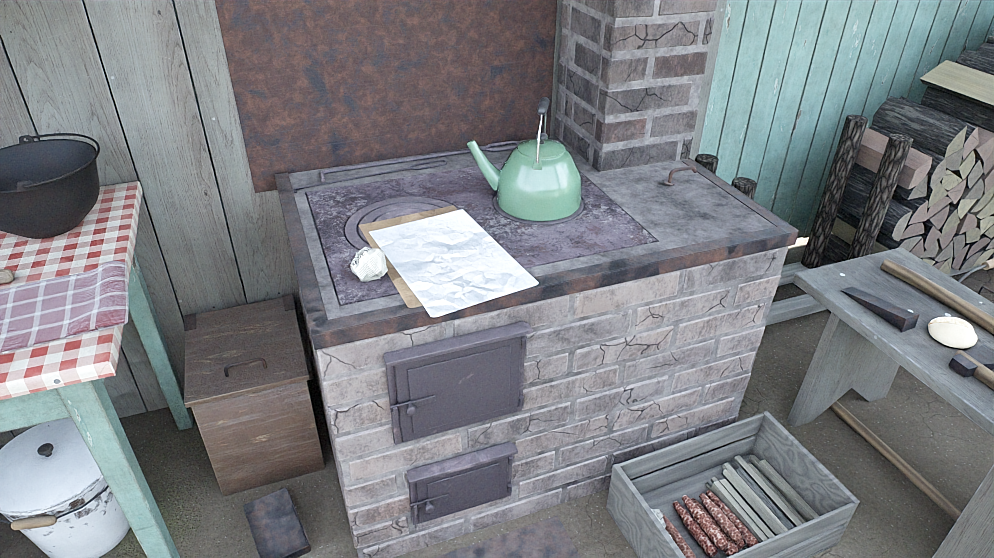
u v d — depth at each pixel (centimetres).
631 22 150.7
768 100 233.8
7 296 116.9
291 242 140.4
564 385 146.7
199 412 155.7
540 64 179.7
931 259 238.2
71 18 136.5
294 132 165.8
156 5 140.8
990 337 156.9
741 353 164.8
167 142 156.7
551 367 142.1
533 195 145.4
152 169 158.7
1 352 105.2
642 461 164.3
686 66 162.1
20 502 138.9
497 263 133.9
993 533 117.6
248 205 172.2
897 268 177.3
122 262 125.6
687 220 150.2
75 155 142.4
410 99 172.0
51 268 126.1
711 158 203.4
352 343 119.8
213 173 164.6
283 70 156.9
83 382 108.9
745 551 142.1
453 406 134.1
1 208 123.5
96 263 127.7
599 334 141.7
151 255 170.1
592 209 153.9
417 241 140.9
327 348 118.4
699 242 142.1
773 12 214.9
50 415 111.1
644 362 152.6
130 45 143.1
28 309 114.2
